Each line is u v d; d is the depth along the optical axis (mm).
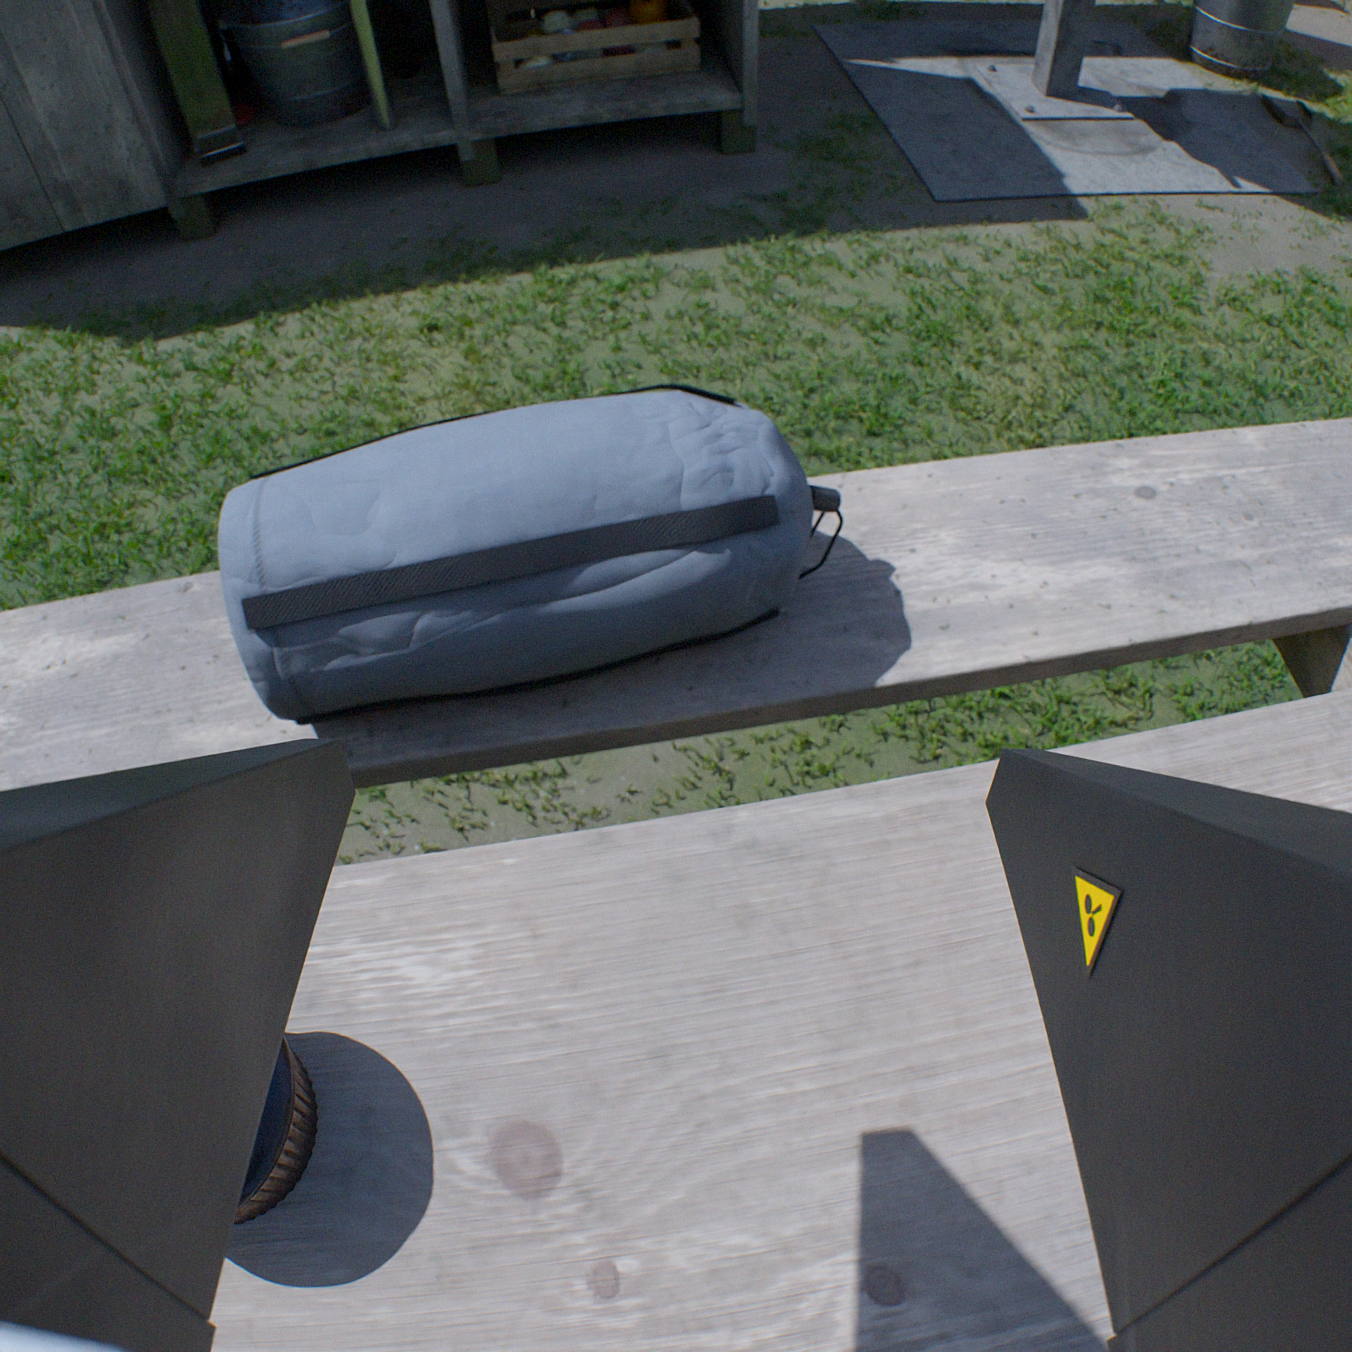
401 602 556
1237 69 2136
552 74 1825
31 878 65
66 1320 63
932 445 1396
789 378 1504
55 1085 65
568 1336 207
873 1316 206
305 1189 227
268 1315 209
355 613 556
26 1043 62
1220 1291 68
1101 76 2118
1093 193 1801
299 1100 219
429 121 1802
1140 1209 84
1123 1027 92
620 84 1848
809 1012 249
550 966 259
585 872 273
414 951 262
